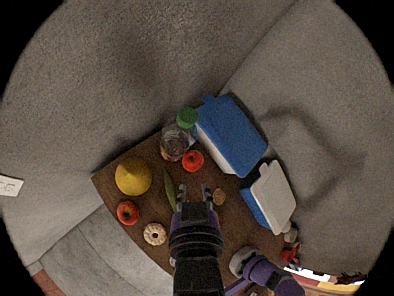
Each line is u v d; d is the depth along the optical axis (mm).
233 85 424
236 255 389
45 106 66
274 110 357
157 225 329
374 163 99
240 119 400
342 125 183
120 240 919
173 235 127
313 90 214
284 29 159
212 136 350
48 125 89
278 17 134
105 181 327
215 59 251
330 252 312
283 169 451
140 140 427
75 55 58
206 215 136
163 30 111
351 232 190
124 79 155
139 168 341
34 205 117
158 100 283
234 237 421
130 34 89
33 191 104
